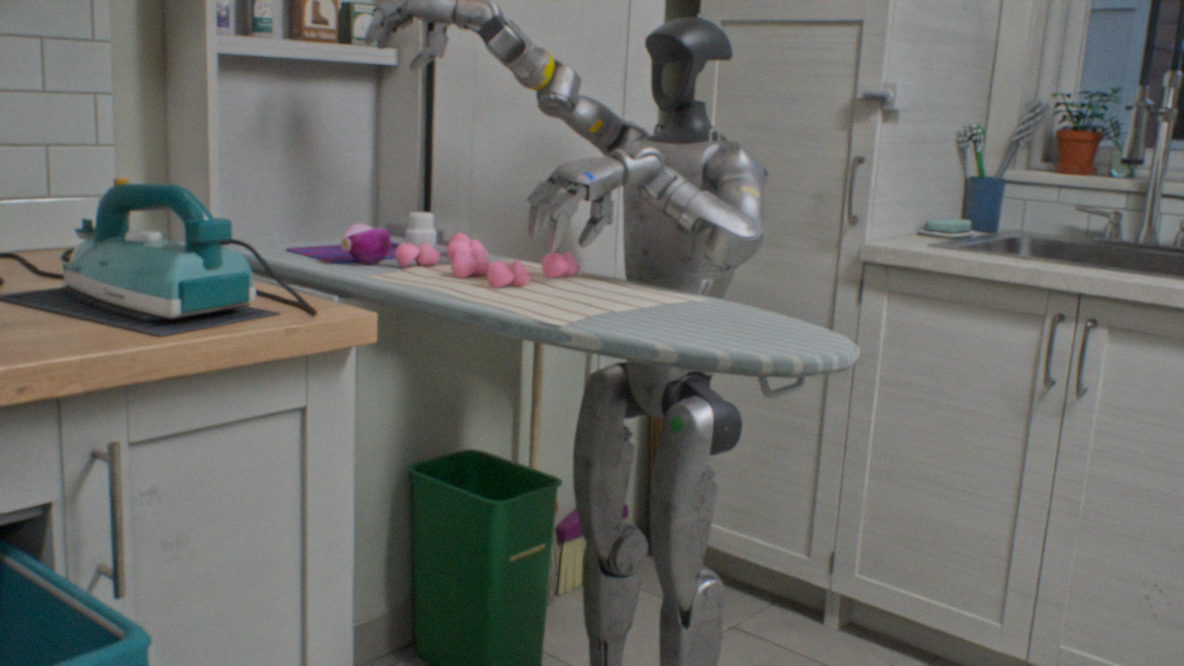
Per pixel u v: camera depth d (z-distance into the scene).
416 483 2.259
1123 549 2.116
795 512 2.590
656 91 1.832
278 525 1.345
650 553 2.951
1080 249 2.565
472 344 2.405
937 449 2.339
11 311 1.245
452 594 2.237
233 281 1.244
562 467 2.715
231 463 1.279
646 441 2.967
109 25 1.684
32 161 1.633
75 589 1.046
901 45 2.344
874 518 2.456
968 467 2.299
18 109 1.605
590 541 2.053
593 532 2.031
